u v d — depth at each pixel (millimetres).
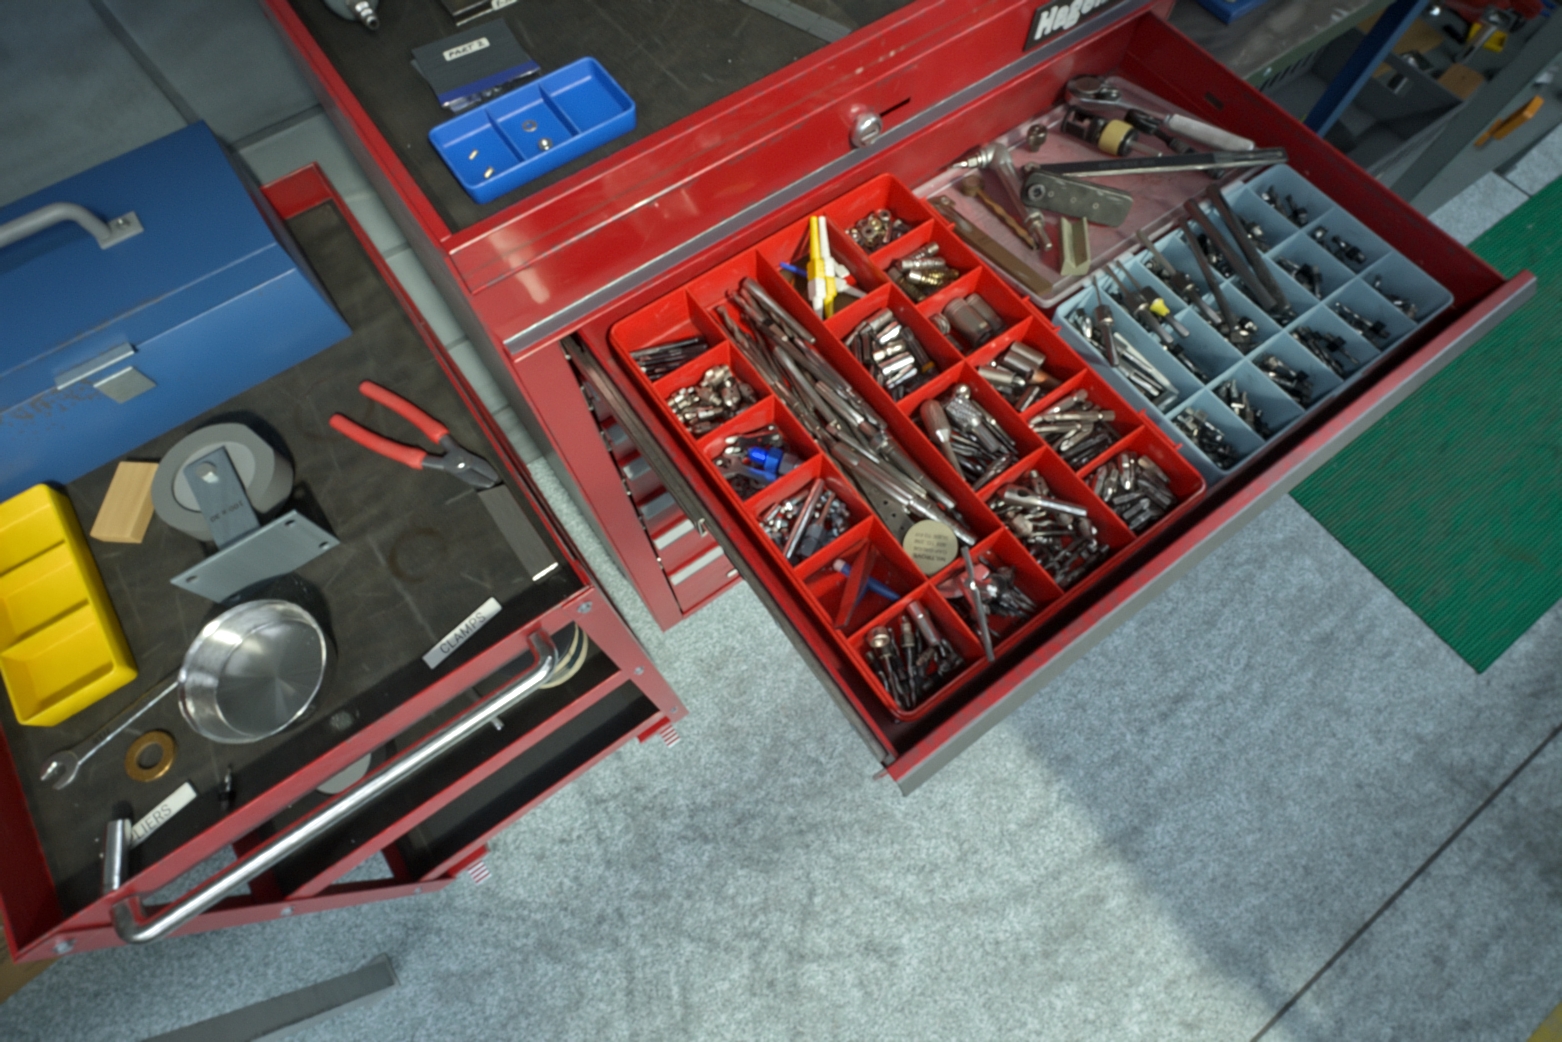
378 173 537
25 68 639
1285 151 611
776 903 1240
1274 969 1206
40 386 602
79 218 599
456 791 817
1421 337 599
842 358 560
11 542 659
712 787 1307
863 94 539
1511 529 1480
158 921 527
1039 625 512
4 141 667
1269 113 623
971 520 530
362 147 519
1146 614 1422
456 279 451
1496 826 1285
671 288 569
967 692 495
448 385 721
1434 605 1423
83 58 656
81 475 684
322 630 612
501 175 462
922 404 554
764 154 526
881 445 537
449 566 654
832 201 598
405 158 487
